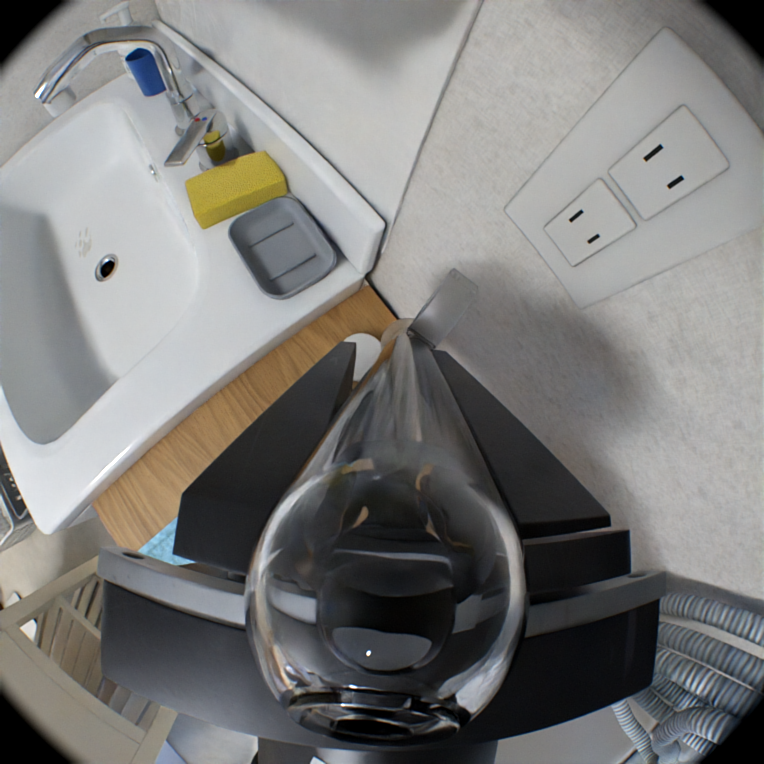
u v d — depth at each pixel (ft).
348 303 1.147
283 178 0.928
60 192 1.152
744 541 0.313
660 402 0.424
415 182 0.616
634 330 0.405
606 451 0.633
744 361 0.244
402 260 0.905
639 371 0.437
